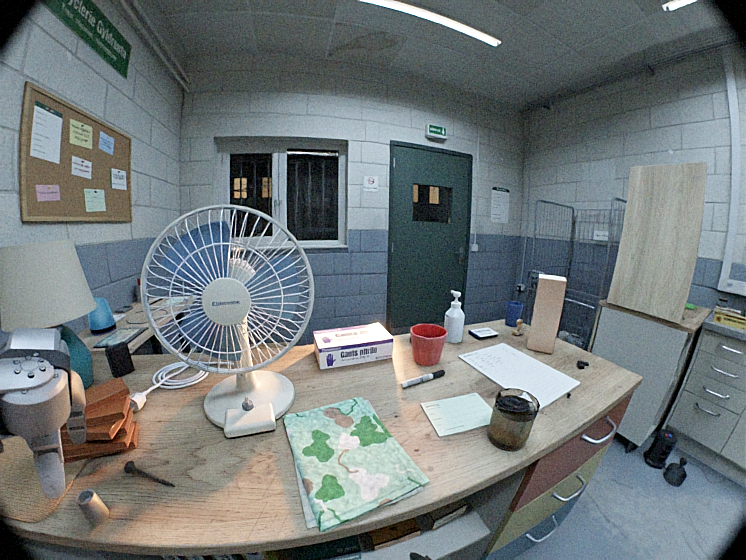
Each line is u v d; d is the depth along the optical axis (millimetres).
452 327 833
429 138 2360
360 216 2328
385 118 2188
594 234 1988
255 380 511
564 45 1345
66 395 122
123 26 713
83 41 519
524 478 439
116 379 370
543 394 527
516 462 358
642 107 1365
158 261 1482
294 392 565
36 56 348
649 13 755
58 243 358
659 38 892
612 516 746
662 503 697
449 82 2236
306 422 457
